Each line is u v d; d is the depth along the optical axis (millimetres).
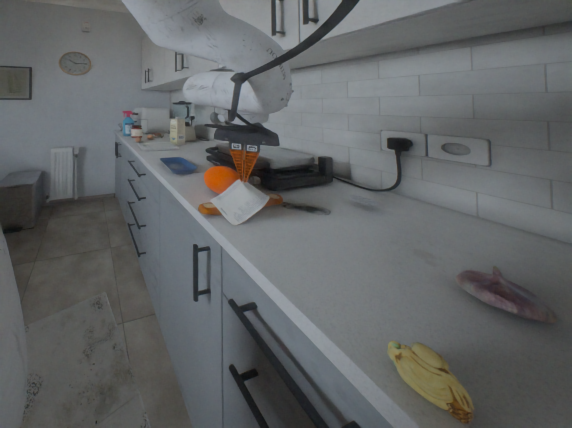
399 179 536
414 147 530
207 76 291
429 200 509
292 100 851
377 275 293
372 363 193
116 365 213
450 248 348
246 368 344
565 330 222
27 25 1795
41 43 1821
